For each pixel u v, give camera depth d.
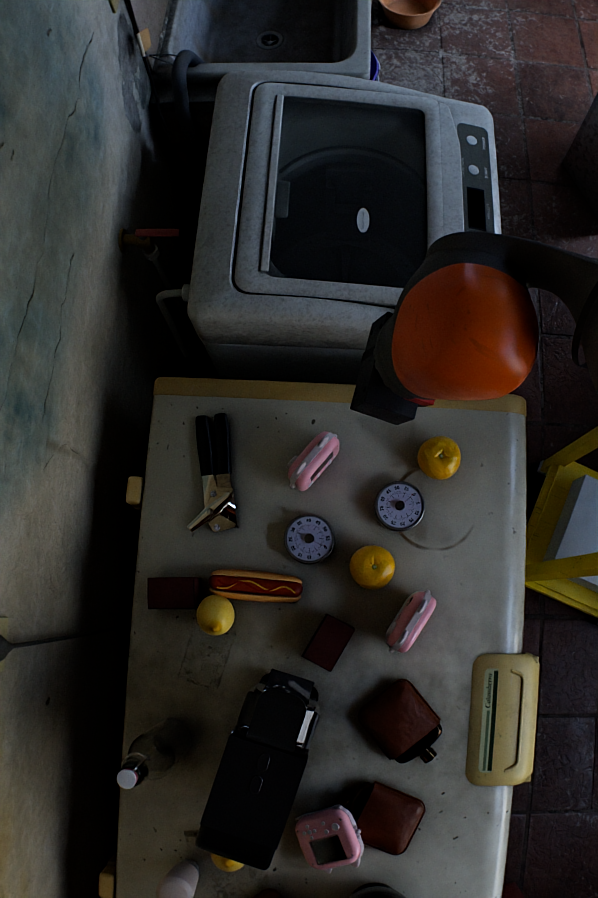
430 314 0.565
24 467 0.922
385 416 0.785
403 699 0.992
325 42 1.545
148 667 1.059
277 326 1.125
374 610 1.056
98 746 1.262
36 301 0.924
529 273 0.607
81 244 1.072
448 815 0.978
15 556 0.901
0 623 0.844
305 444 1.120
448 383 0.586
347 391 1.134
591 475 1.751
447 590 1.056
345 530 1.086
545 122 2.245
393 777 0.998
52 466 1.021
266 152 1.155
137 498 1.124
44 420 0.982
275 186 1.136
